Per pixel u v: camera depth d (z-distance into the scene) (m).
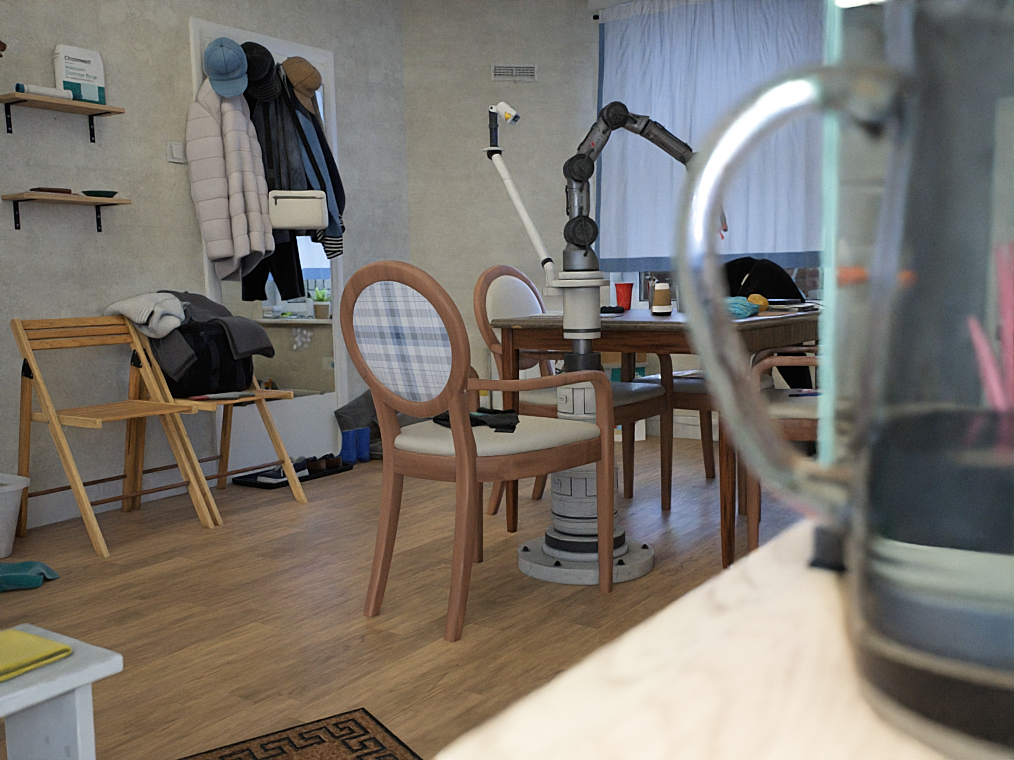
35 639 1.063
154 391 3.681
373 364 2.540
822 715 0.292
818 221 4.686
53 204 3.679
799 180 4.747
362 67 4.976
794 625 0.365
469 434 2.429
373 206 5.086
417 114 5.267
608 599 2.702
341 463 4.589
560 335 3.220
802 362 2.915
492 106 3.279
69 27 3.703
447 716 2.005
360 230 5.015
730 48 4.853
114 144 3.872
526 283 3.830
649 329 2.971
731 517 2.913
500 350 3.527
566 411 2.923
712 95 4.946
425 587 2.842
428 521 3.613
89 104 3.619
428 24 5.228
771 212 4.836
